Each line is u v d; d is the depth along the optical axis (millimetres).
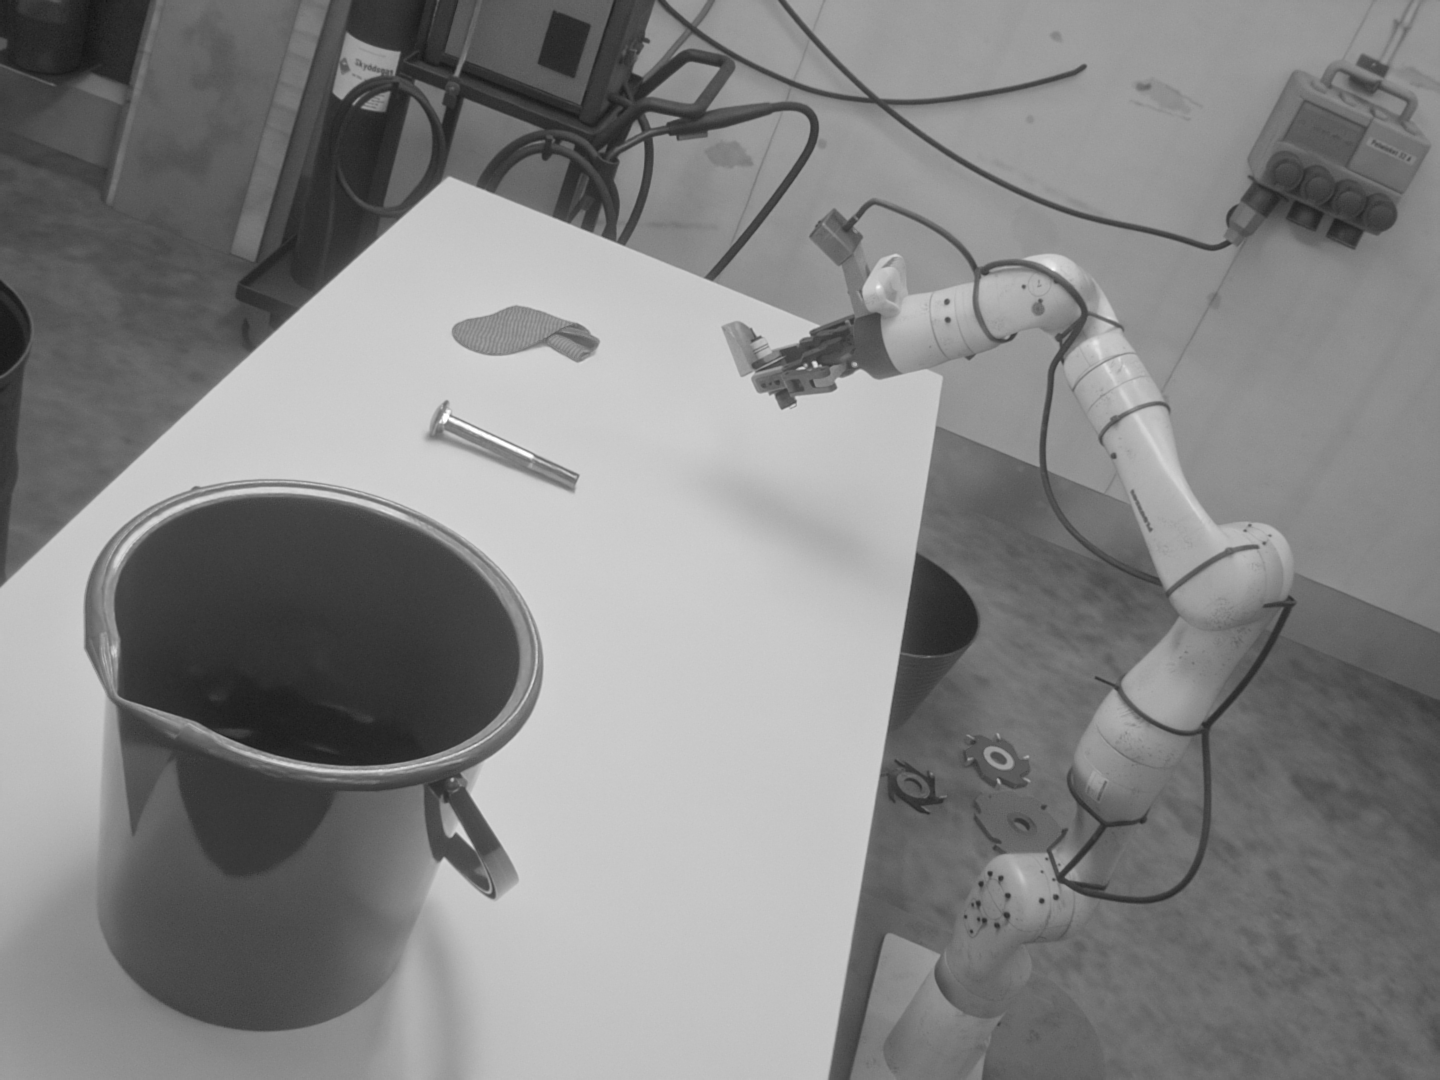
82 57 3260
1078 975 2395
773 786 1346
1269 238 3070
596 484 1635
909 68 3020
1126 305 3192
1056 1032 1860
